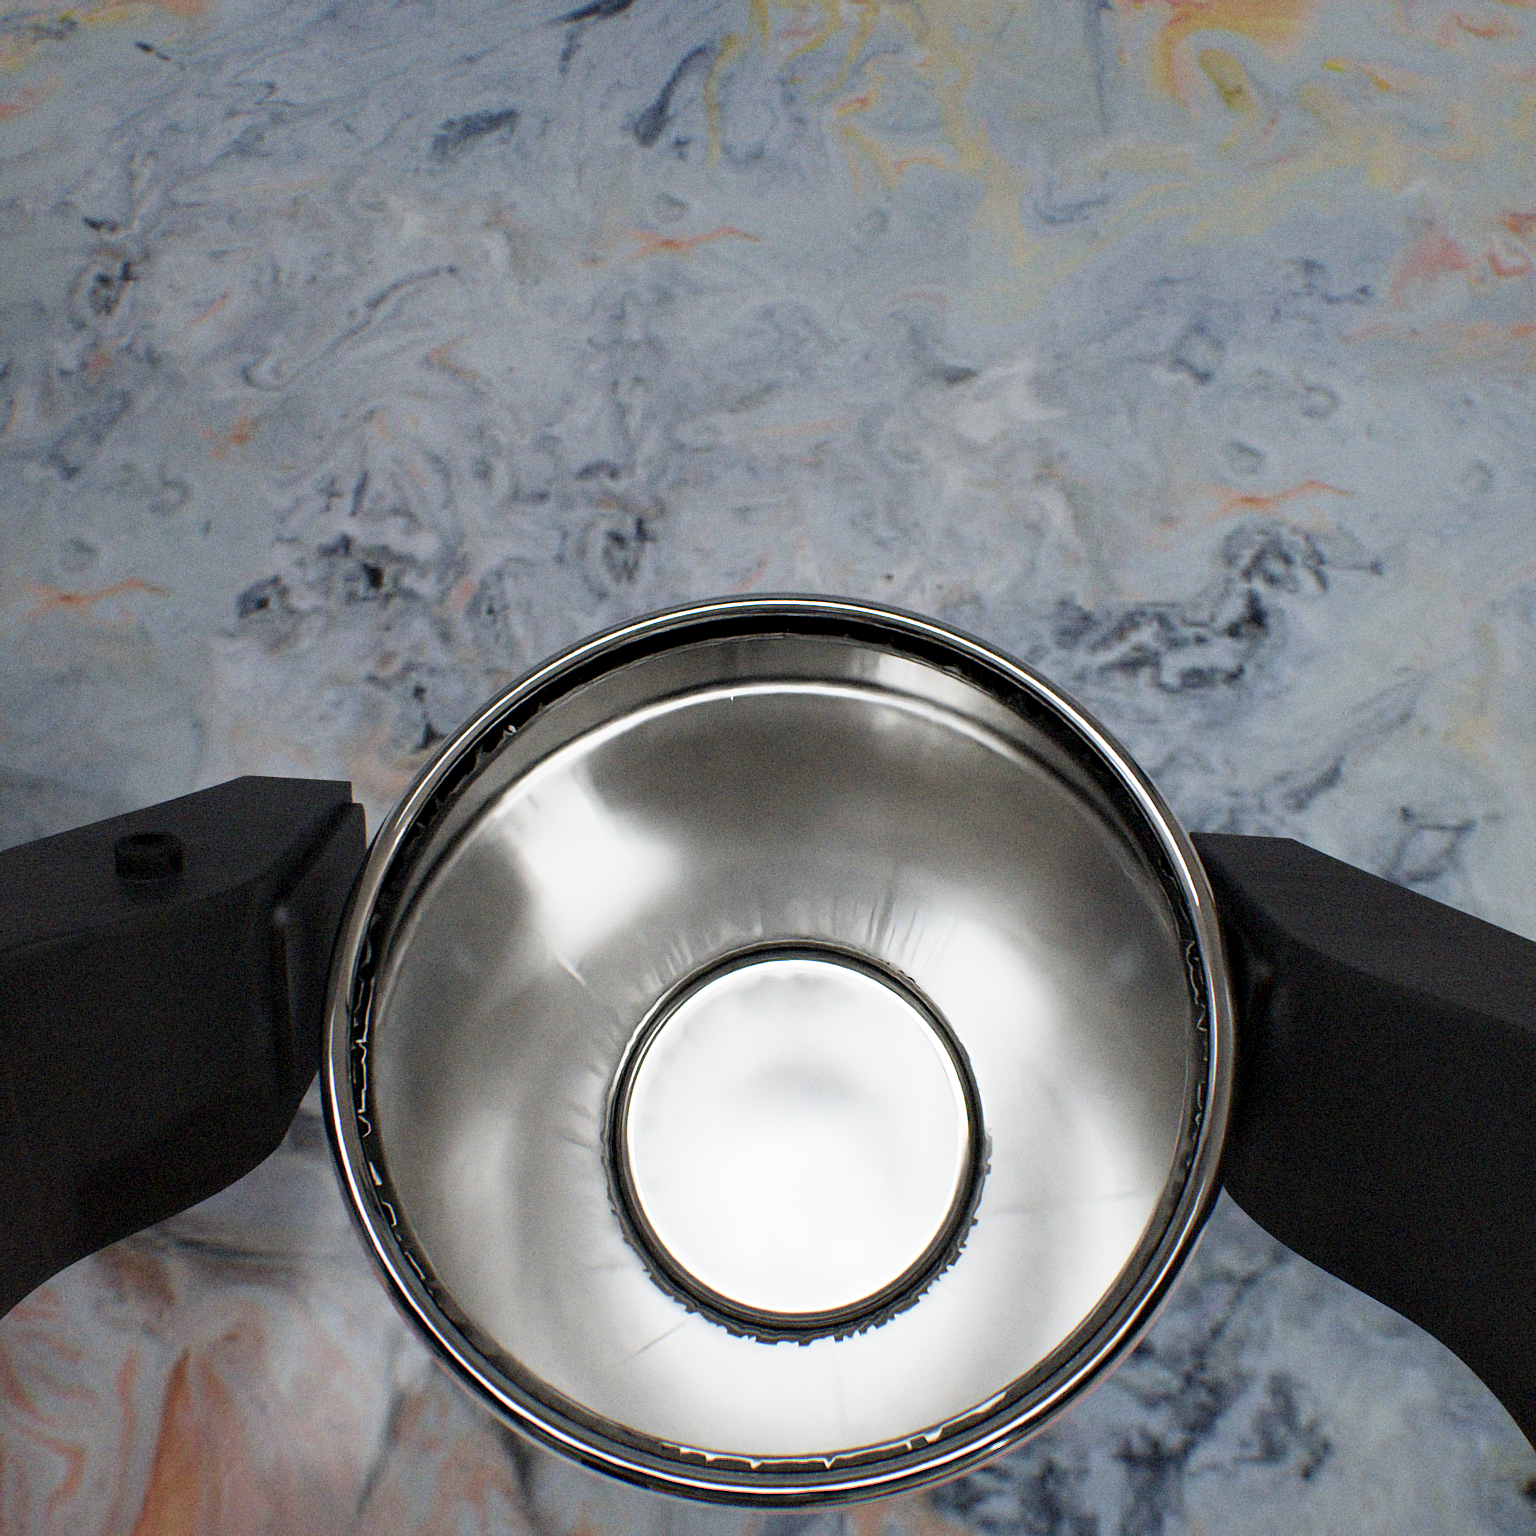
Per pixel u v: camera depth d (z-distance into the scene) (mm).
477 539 205
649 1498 154
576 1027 146
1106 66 238
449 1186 103
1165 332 215
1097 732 100
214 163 236
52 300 226
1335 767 186
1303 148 230
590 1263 130
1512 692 189
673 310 220
